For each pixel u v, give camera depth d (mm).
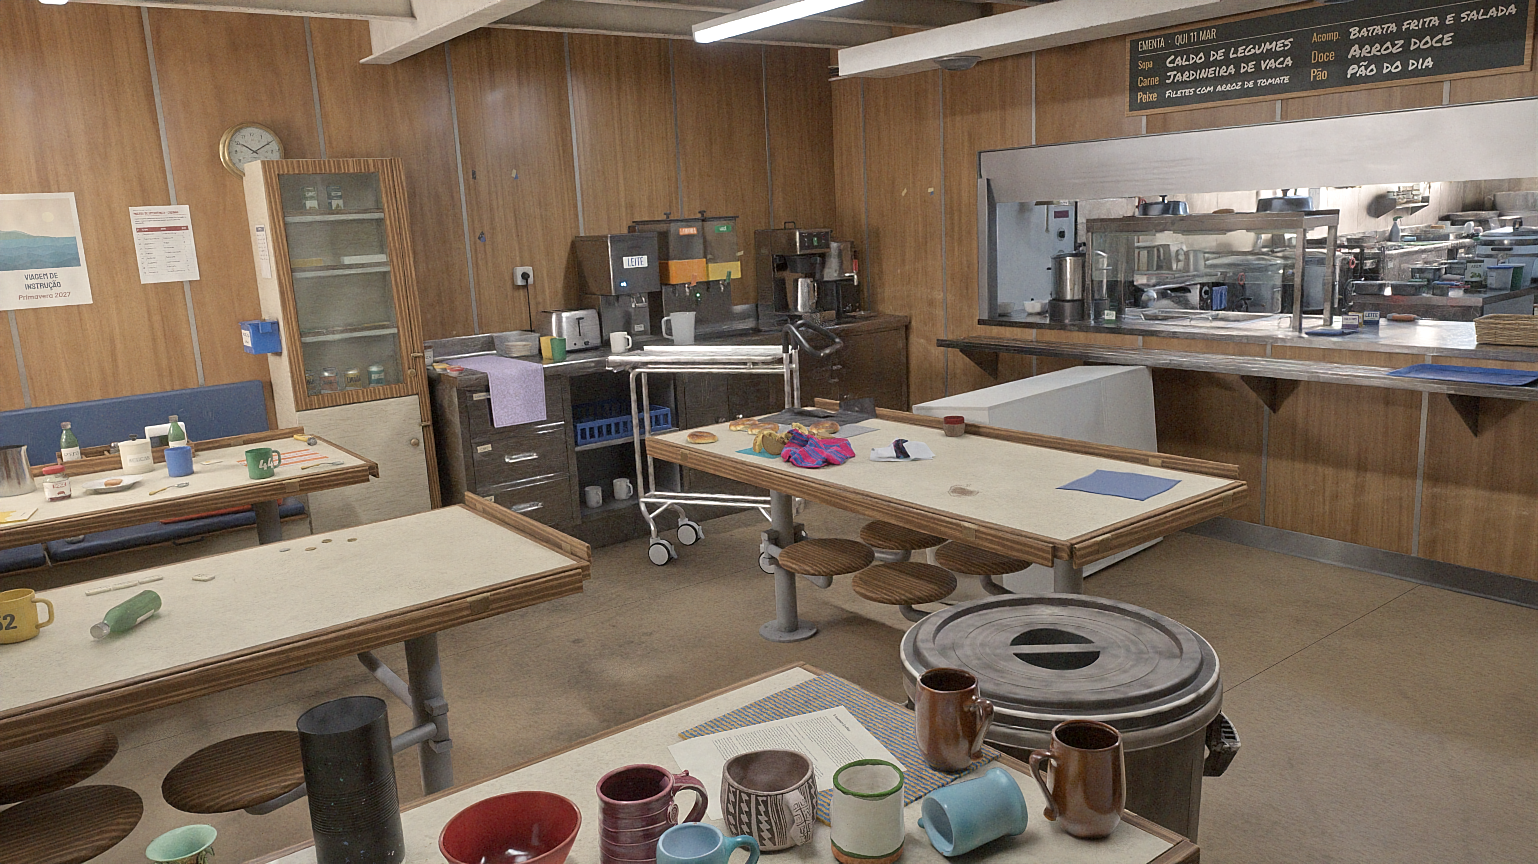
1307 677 3386
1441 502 4019
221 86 4390
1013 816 1280
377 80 4752
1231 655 3574
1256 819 2642
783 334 4480
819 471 3194
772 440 3419
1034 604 2090
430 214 4967
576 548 2509
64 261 4140
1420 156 3930
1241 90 4351
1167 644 1880
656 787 1323
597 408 5608
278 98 4523
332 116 4659
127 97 4200
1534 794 2687
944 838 1305
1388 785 2760
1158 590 4189
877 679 3532
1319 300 8336
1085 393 4269
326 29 4601
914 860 1279
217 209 4437
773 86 6031
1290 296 8240
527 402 4680
